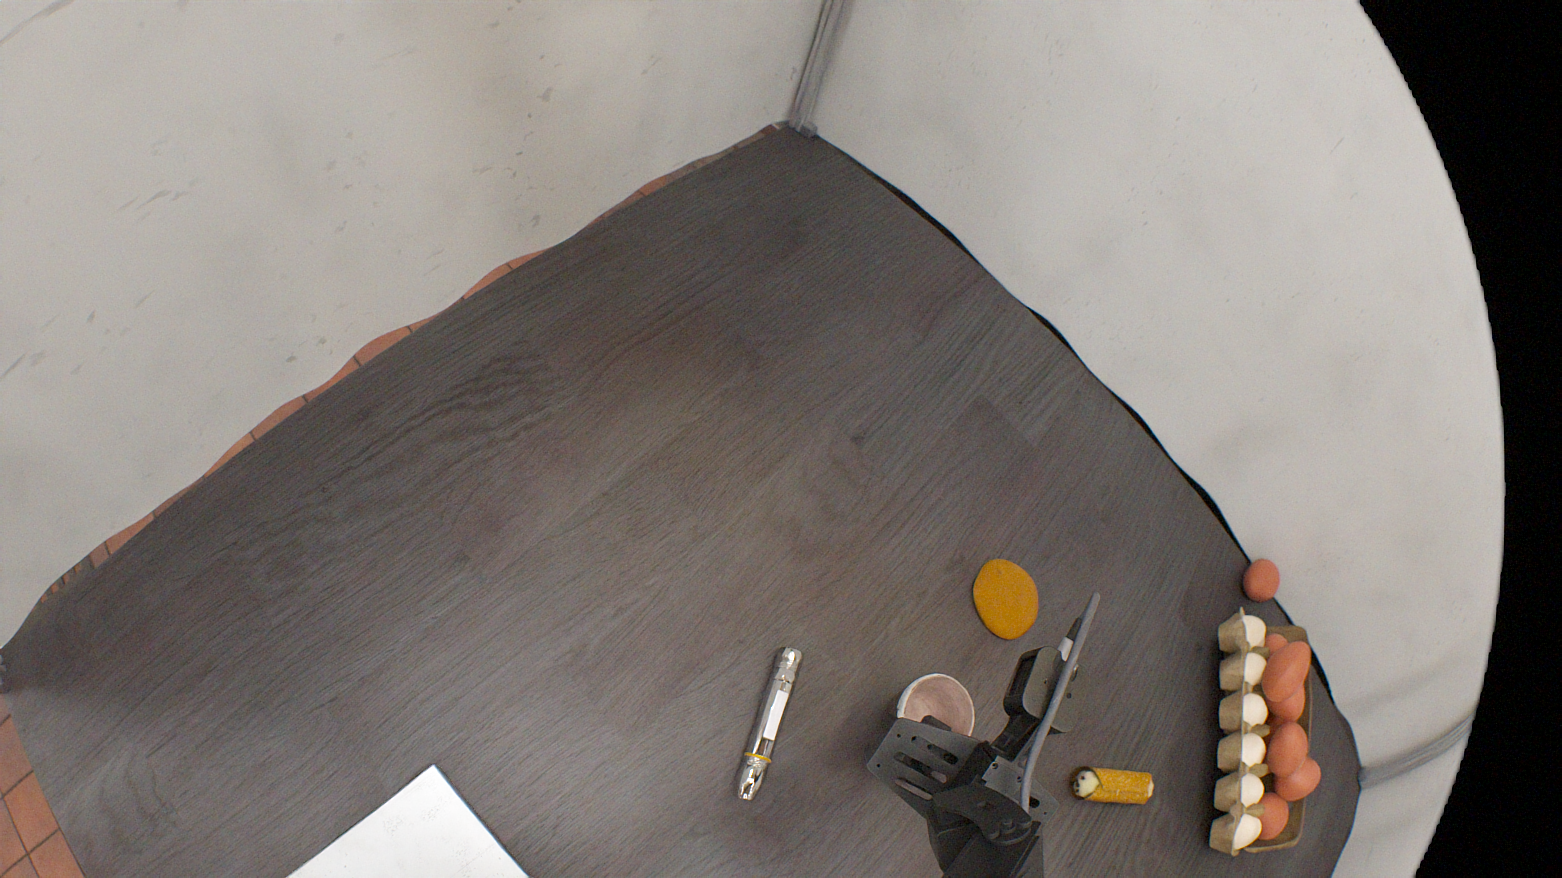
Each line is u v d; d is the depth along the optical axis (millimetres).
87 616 561
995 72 660
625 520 657
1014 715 378
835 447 710
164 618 573
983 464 719
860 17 735
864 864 540
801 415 722
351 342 692
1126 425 769
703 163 1471
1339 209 381
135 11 272
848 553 662
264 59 382
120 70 298
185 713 539
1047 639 640
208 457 629
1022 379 777
